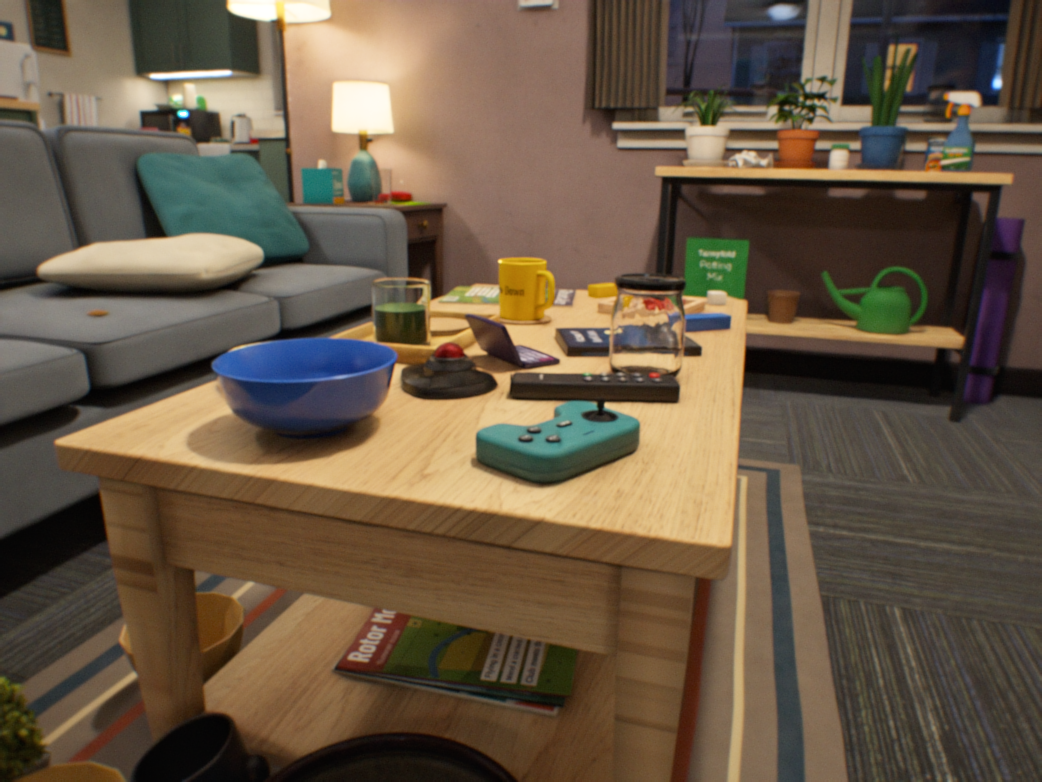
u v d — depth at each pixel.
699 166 2.311
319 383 0.613
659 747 0.572
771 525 1.520
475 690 0.812
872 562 1.378
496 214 2.895
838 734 0.941
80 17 4.963
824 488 1.714
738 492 1.681
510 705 0.797
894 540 1.465
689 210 2.673
